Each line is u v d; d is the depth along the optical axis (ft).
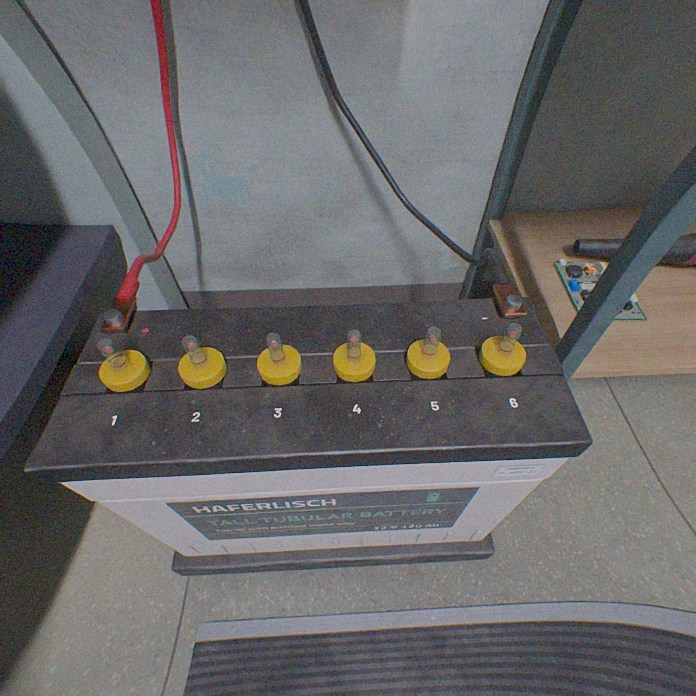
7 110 1.953
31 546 2.416
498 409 1.275
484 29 2.014
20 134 2.014
